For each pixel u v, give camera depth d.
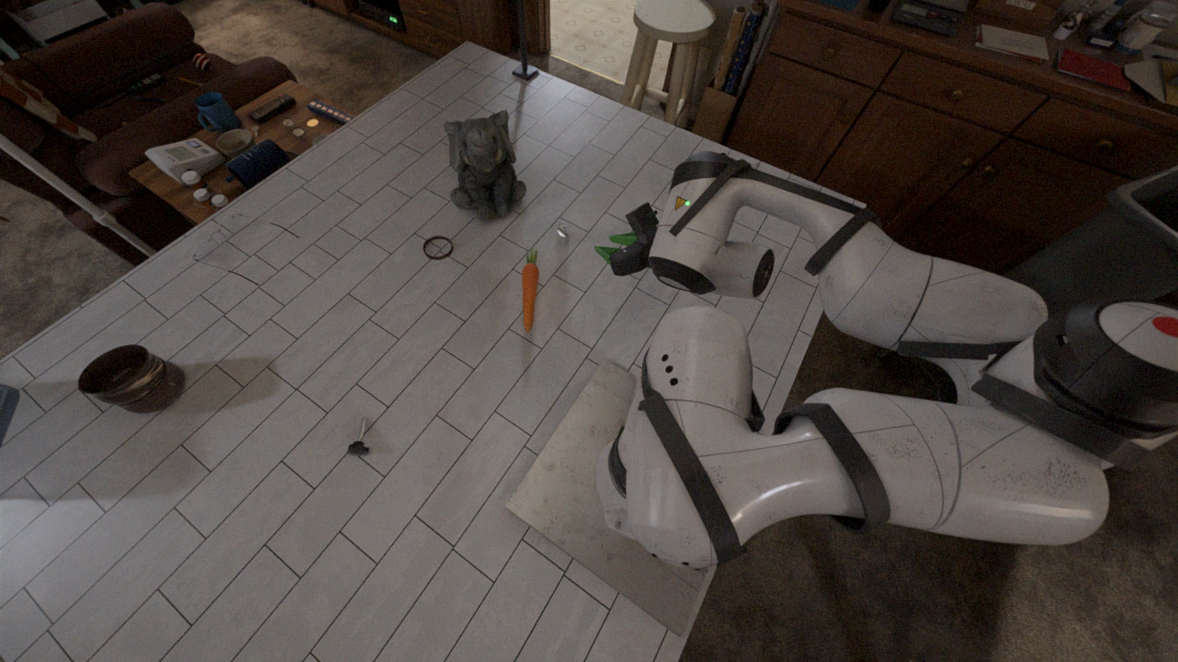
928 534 1.415
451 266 0.930
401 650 0.600
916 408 0.345
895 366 1.716
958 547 1.398
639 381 0.474
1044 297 1.176
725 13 1.989
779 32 1.541
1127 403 0.296
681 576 0.641
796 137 1.777
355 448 0.704
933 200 1.659
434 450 0.736
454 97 1.225
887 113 1.536
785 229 1.005
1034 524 0.306
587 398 0.776
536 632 0.613
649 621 0.623
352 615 0.618
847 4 1.419
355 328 0.849
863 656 1.250
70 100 1.644
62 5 2.707
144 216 1.450
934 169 1.585
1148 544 1.416
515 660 0.597
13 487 0.692
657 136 1.160
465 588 0.638
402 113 1.184
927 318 0.425
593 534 0.666
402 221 0.990
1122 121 1.230
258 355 0.816
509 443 0.745
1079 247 1.078
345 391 0.784
